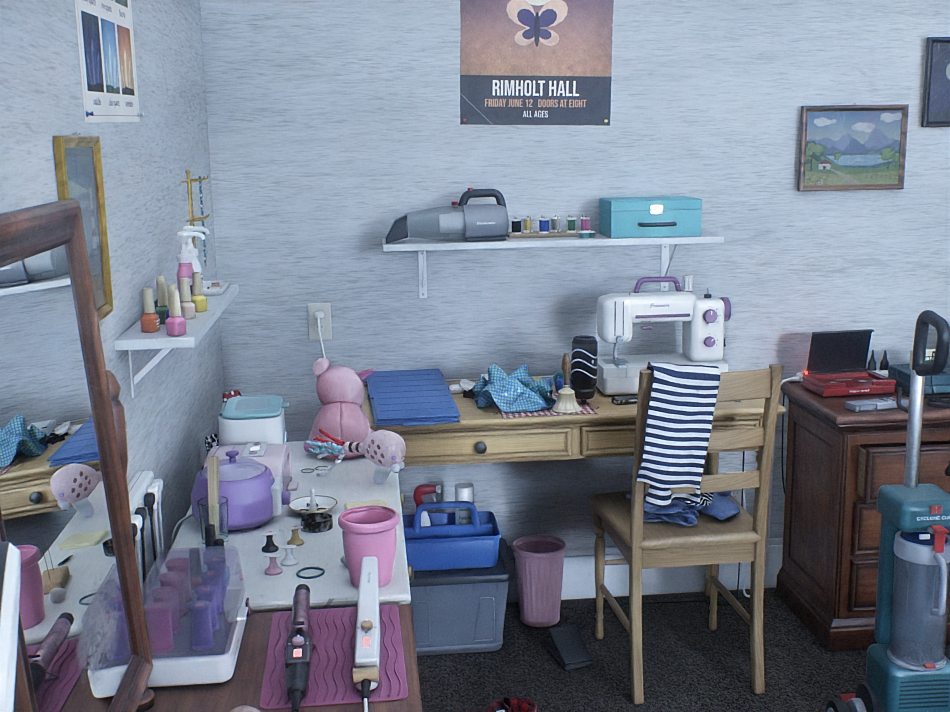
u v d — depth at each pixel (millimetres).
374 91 3284
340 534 2122
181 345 1979
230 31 3210
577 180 3397
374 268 3386
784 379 3591
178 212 2692
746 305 3530
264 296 3369
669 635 3374
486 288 3434
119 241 2039
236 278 3350
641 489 2876
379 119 3301
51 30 1639
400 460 2391
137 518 1890
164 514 2378
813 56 3396
